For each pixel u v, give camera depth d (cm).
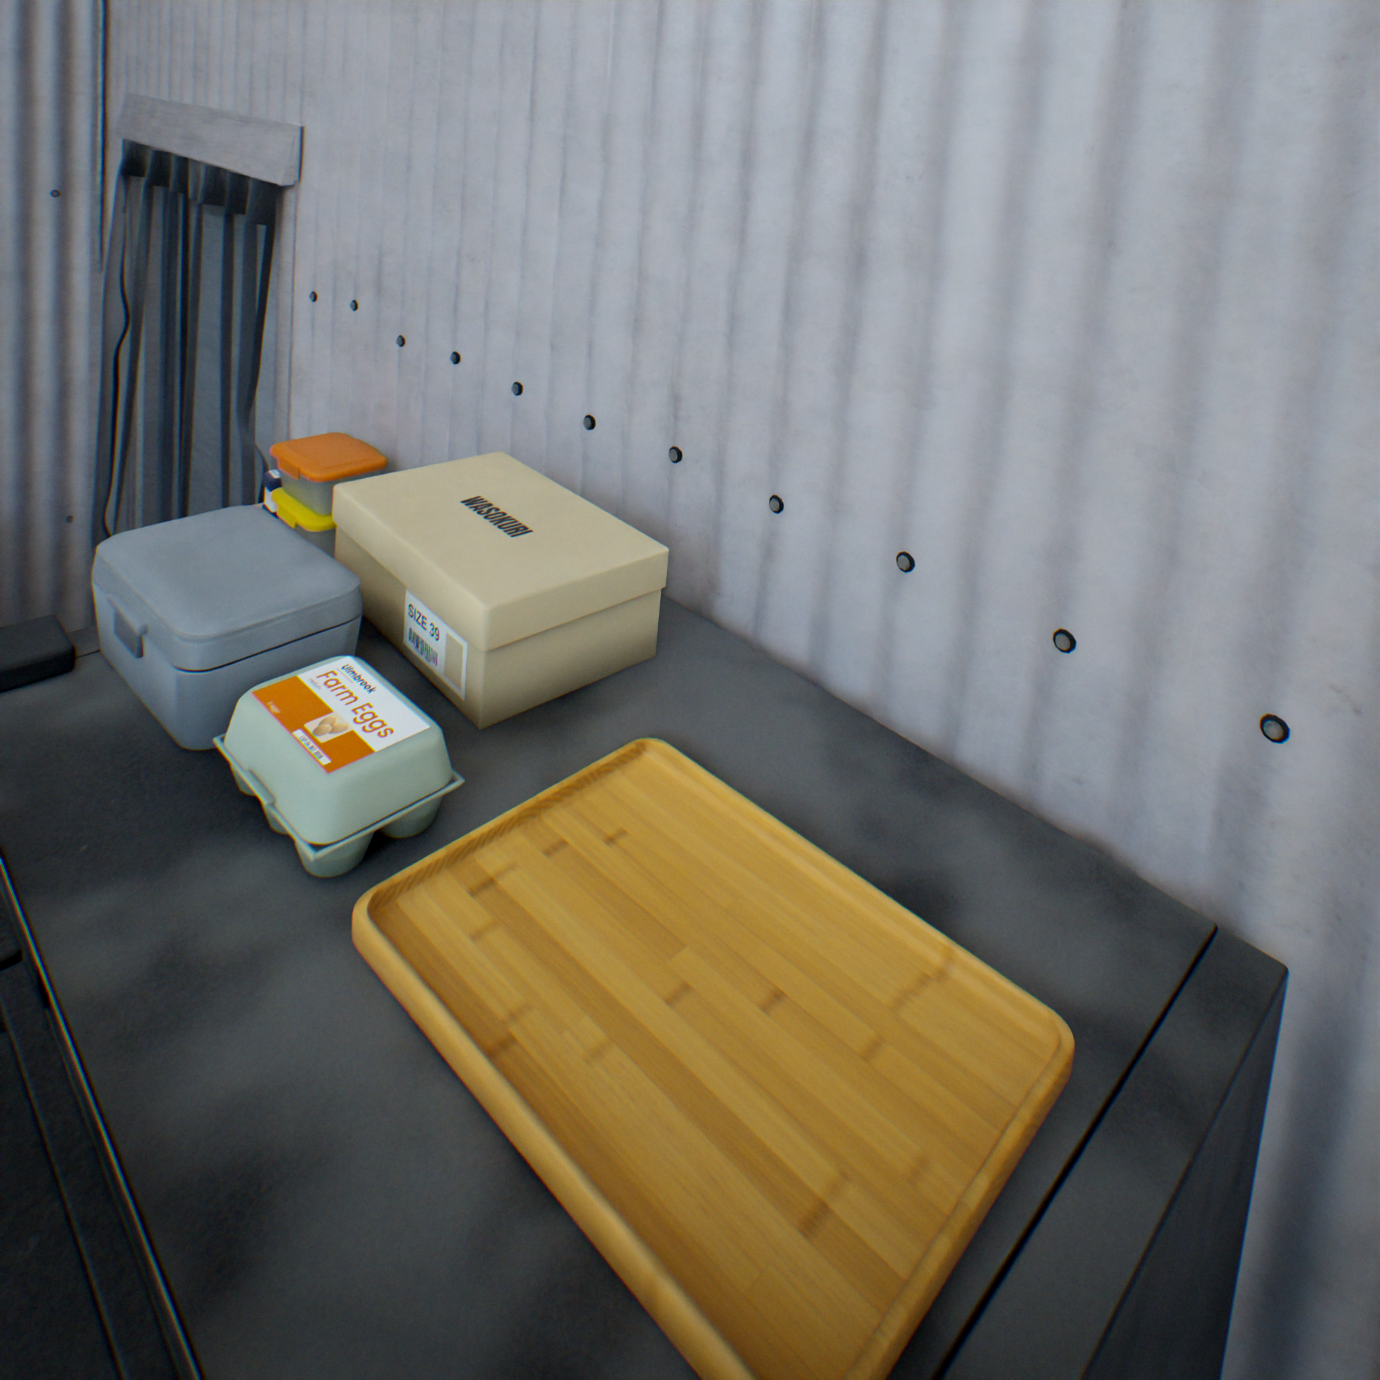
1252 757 68.5
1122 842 75.1
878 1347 40.2
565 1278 43.4
